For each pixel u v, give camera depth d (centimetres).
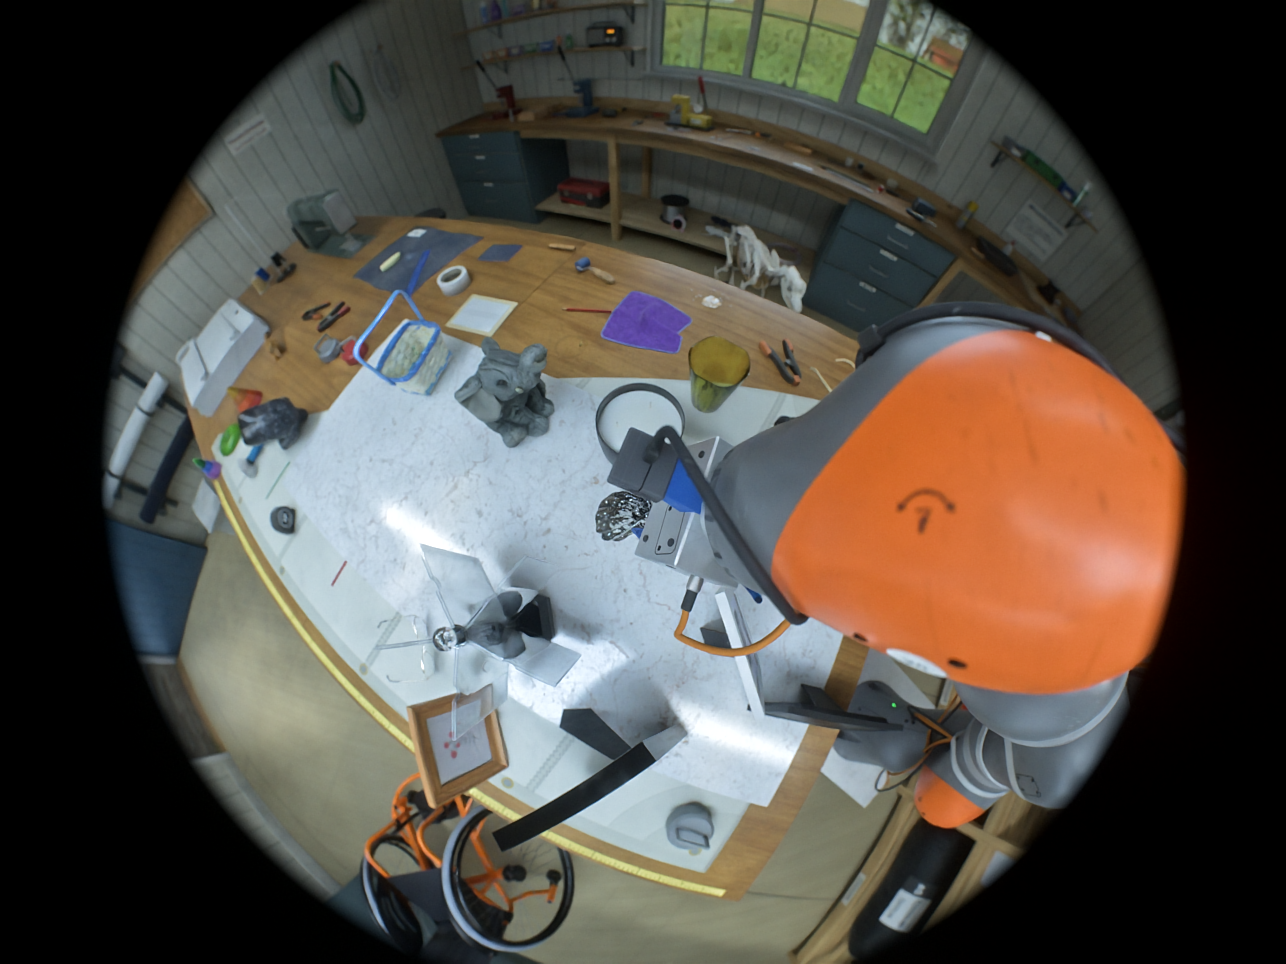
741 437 72.5
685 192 216.9
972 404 5.9
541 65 144.1
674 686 52.8
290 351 83.8
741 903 73.1
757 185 187.7
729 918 69.0
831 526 9.3
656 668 54.0
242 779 63.3
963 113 75.2
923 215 107.5
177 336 75.3
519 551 61.5
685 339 83.3
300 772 80.6
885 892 54.6
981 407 5.6
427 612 55.7
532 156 187.1
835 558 9.1
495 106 182.1
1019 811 38.1
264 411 55.7
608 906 73.3
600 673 53.4
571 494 66.3
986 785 19.4
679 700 51.8
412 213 200.4
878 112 105.8
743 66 117.3
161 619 74.4
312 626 51.5
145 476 71.4
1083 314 103.5
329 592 55.1
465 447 69.7
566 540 62.7
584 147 207.2
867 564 7.9
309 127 85.6
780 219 203.3
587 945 60.4
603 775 25.9
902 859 62.5
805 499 10.7
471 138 170.2
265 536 58.1
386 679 49.5
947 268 126.9
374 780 89.2
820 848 84.1
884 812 88.4
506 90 148.7
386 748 97.5
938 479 6.3
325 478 65.3
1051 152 54.8
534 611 53.2
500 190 212.8
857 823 87.8
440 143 178.6
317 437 69.8
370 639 52.4
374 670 49.9
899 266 142.0
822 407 11.9
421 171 182.2
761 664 54.3
